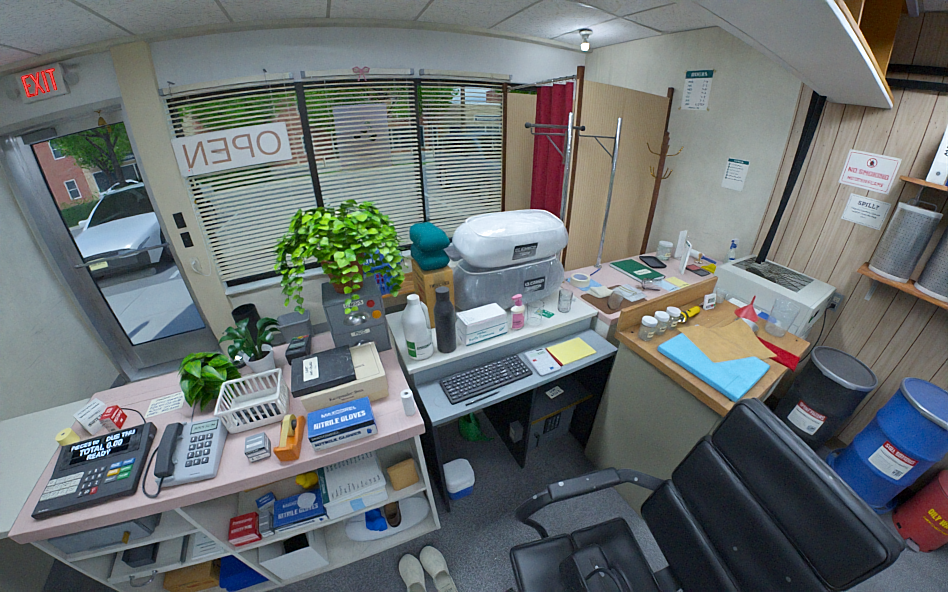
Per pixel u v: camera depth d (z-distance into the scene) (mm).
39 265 1422
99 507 577
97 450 688
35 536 480
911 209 917
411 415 945
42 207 1421
